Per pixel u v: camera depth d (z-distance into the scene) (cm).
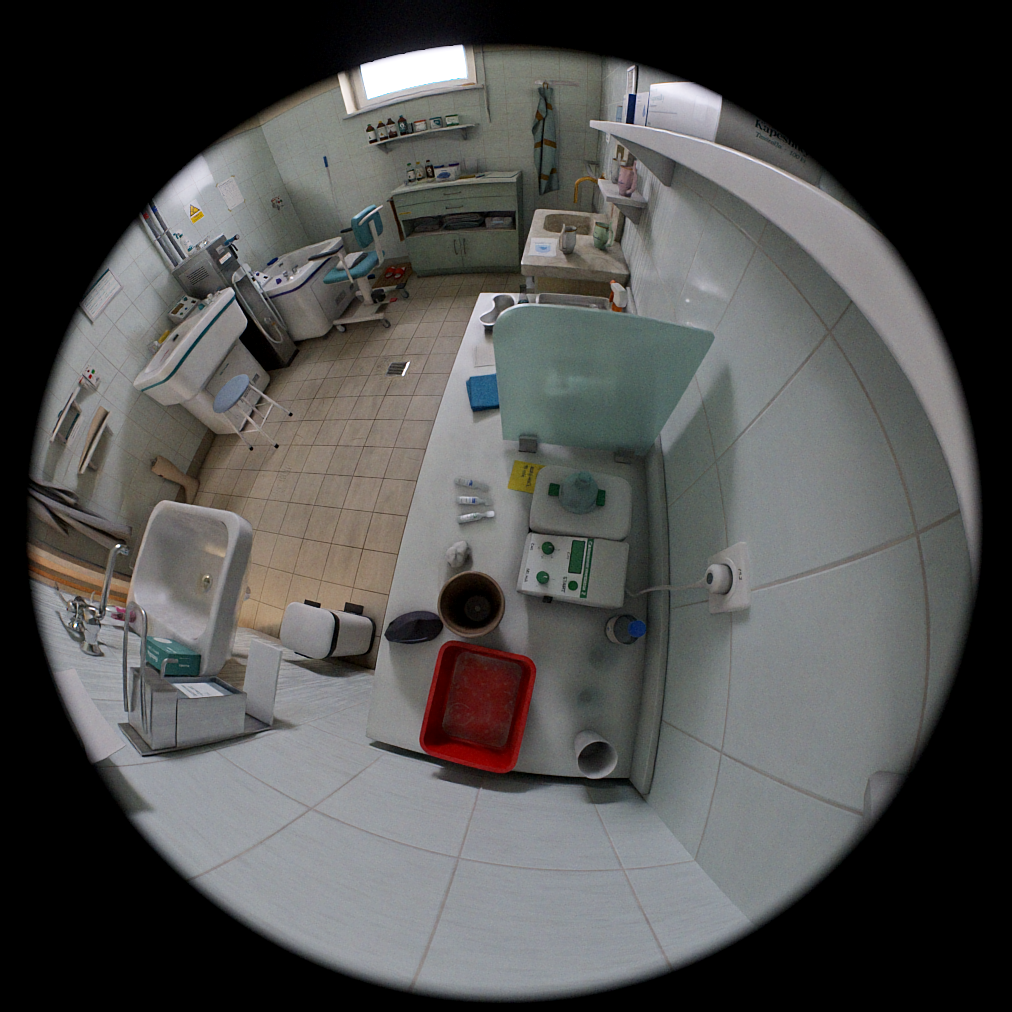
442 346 193.0
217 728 30.5
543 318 39.2
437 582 61.0
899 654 9.3
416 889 17.3
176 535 70.3
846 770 9.9
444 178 147.4
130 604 22.7
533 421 62.6
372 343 201.7
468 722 50.9
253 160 97.1
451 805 35.6
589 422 59.9
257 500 159.2
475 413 75.5
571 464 68.8
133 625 50.3
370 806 30.6
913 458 9.6
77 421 66.4
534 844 27.8
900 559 10.8
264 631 130.9
